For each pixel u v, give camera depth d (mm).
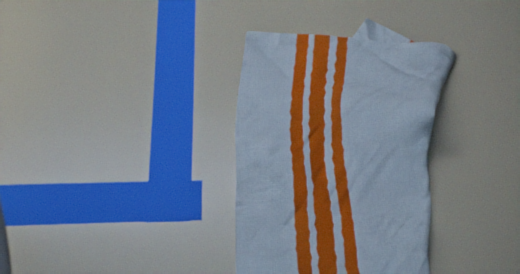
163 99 607
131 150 580
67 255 532
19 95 602
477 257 547
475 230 559
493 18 672
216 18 657
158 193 561
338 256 538
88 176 566
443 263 543
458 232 557
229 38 645
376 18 666
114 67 622
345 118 589
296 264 533
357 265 534
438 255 546
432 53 625
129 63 625
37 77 612
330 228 549
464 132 605
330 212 556
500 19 672
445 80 618
